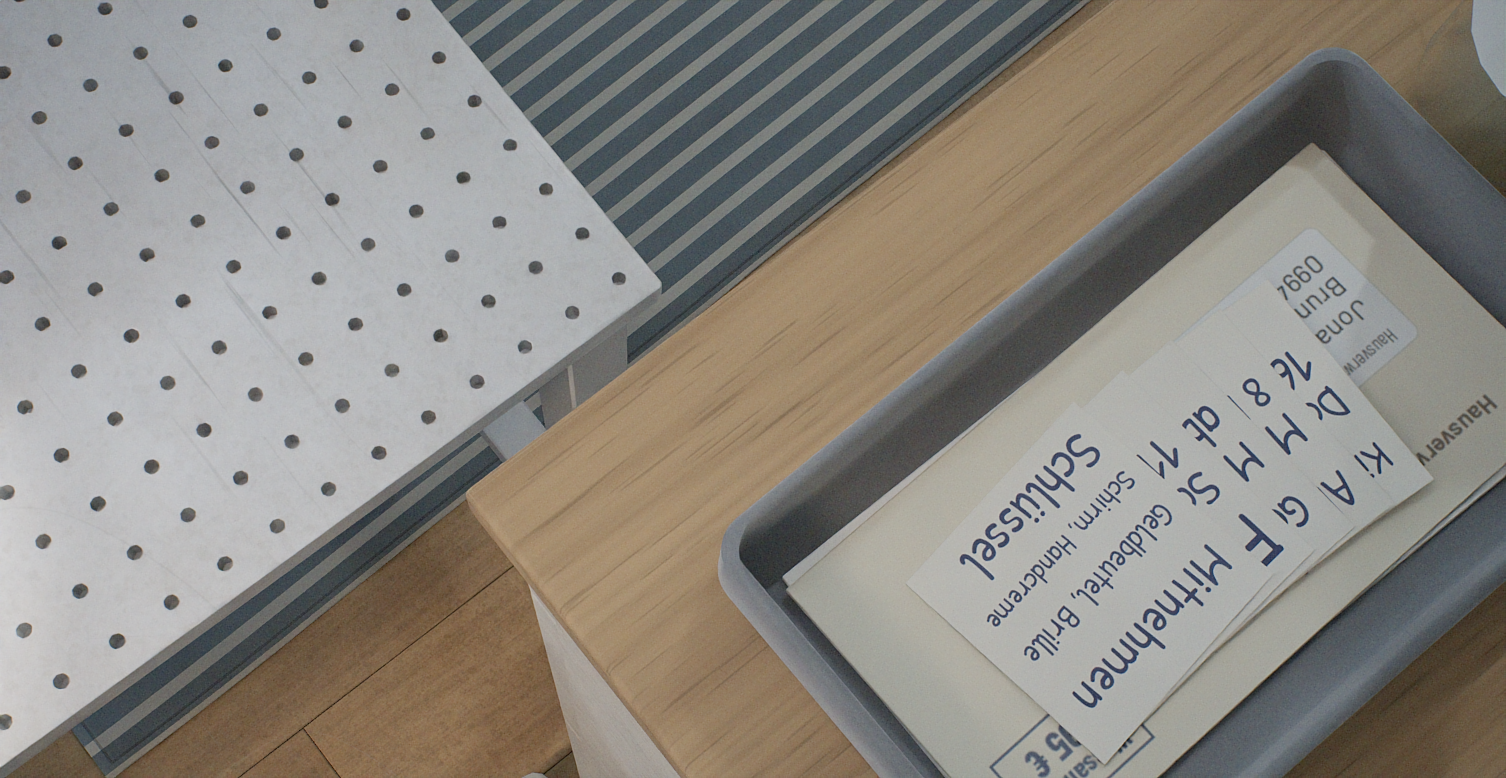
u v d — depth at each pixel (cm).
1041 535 61.1
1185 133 66.0
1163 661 60.2
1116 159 65.7
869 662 60.1
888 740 56.9
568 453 62.3
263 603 156.7
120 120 89.1
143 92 89.5
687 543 61.7
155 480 84.8
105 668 82.6
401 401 86.1
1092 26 67.0
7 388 85.6
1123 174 65.6
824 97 170.2
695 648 60.8
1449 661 61.6
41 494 84.5
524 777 146.7
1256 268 64.0
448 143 89.4
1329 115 65.5
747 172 168.1
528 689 156.1
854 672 60.4
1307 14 67.3
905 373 63.5
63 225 87.7
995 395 63.0
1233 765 60.0
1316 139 65.7
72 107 89.2
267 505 84.7
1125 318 63.4
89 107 89.2
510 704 155.7
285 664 155.9
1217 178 65.1
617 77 169.9
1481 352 63.5
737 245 166.3
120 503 84.5
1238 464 61.8
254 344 86.6
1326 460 62.0
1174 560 60.9
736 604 60.4
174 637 83.1
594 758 108.3
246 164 88.8
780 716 60.4
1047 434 61.9
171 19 90.5
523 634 157.2
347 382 86.3
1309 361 62.8
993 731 59.7
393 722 155.0
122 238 87.6
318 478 85.1
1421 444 62.6
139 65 89.8
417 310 87.3
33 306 86.6
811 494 61.3
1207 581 60.8
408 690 155.7
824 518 61.7
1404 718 61.1
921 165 65.4
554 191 89.0
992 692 60.0
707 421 62.8
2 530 84.0
